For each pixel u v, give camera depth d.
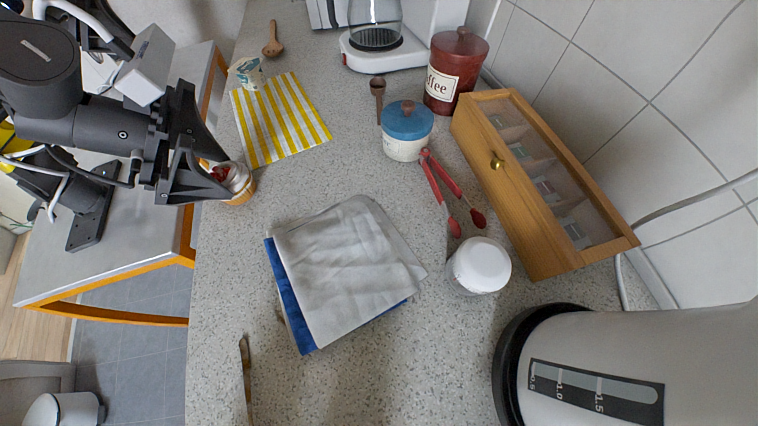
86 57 0.608
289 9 0.723
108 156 0.413
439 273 0.279
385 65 0.478
